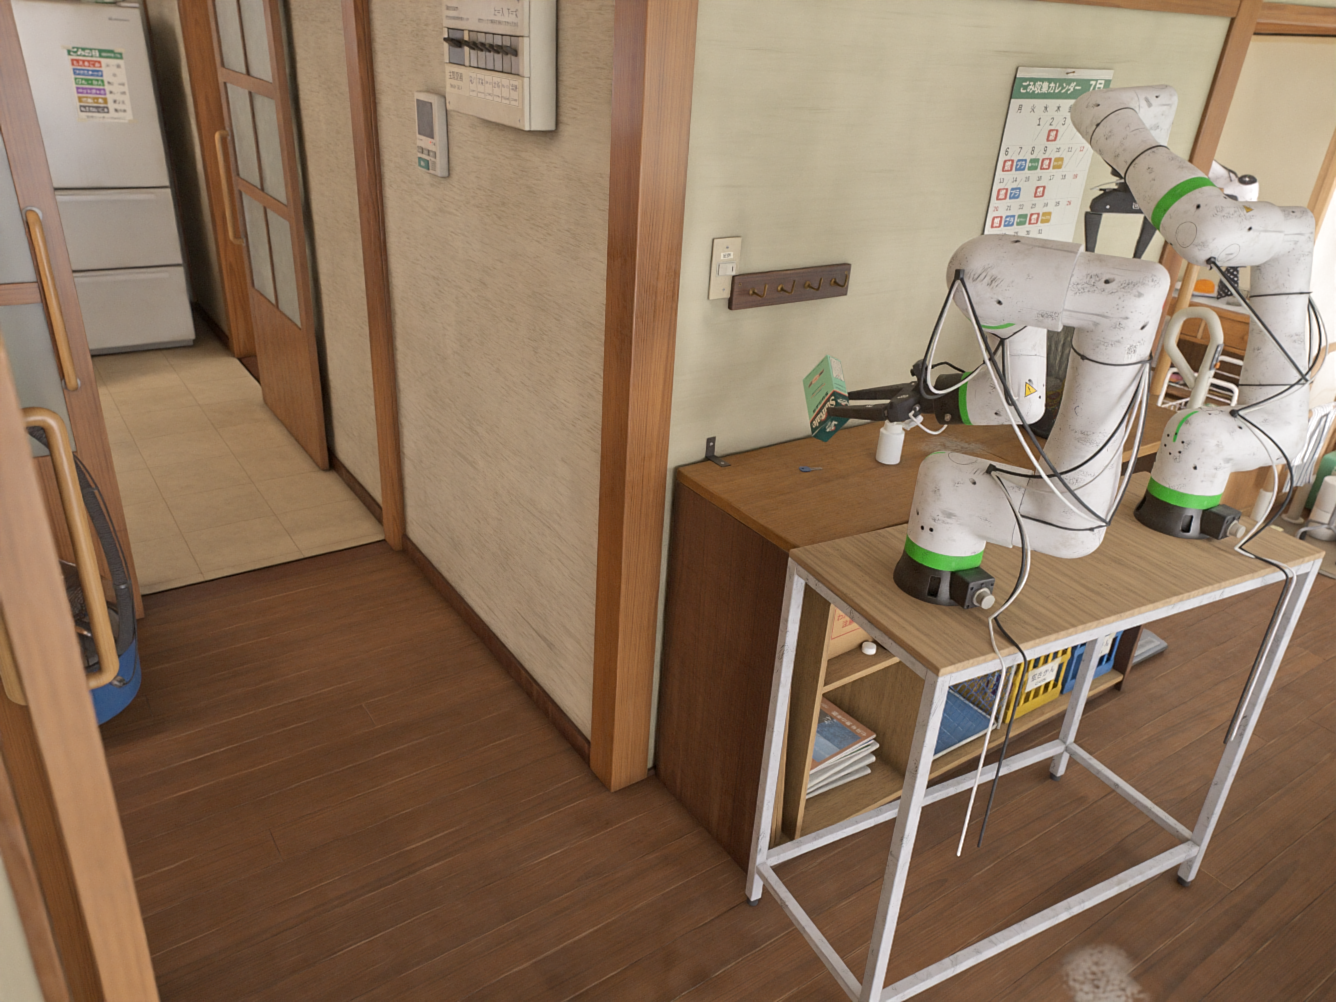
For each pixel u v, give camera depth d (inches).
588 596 96.94
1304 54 173.22
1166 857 90.58
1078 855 97.07
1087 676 100.26
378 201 121.15
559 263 88.01
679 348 83.29
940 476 65.10
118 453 166.13
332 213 138.99
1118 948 87.52
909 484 87.37
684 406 86.20
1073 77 98.29
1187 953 87.63
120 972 28.74
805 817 95.65
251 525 146.51
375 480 148.83
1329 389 168.55
